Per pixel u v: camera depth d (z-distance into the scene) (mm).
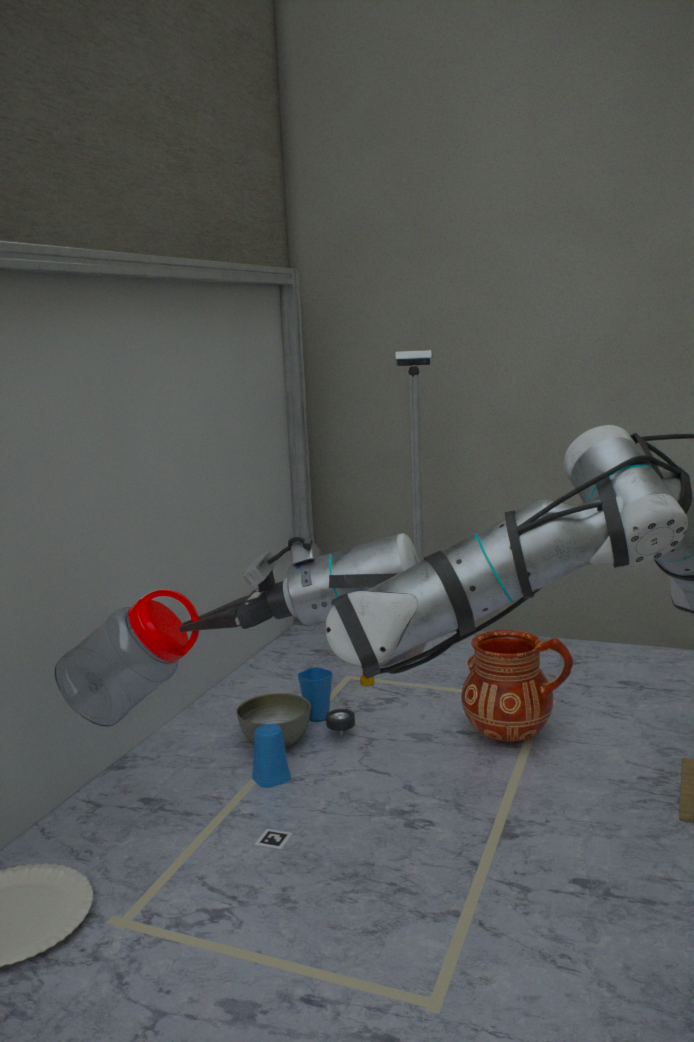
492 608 1147
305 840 1425
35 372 1459
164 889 1316
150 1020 1067
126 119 1768
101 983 1131
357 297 2464
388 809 1504
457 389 2425
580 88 2140
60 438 1524
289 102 2403
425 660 1251
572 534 1102
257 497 2219
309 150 2414
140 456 1745
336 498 2635
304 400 2360
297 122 2408
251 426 2171
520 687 1659
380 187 2369
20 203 1501
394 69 2284
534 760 1647
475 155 2263
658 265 2171
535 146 2207
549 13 2125
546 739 1726
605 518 1095
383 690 1991
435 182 2314
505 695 1656
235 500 2113
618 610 2410
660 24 2048
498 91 2207
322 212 2443
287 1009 1074
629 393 2266
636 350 2235
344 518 2641
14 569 1435
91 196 1676
